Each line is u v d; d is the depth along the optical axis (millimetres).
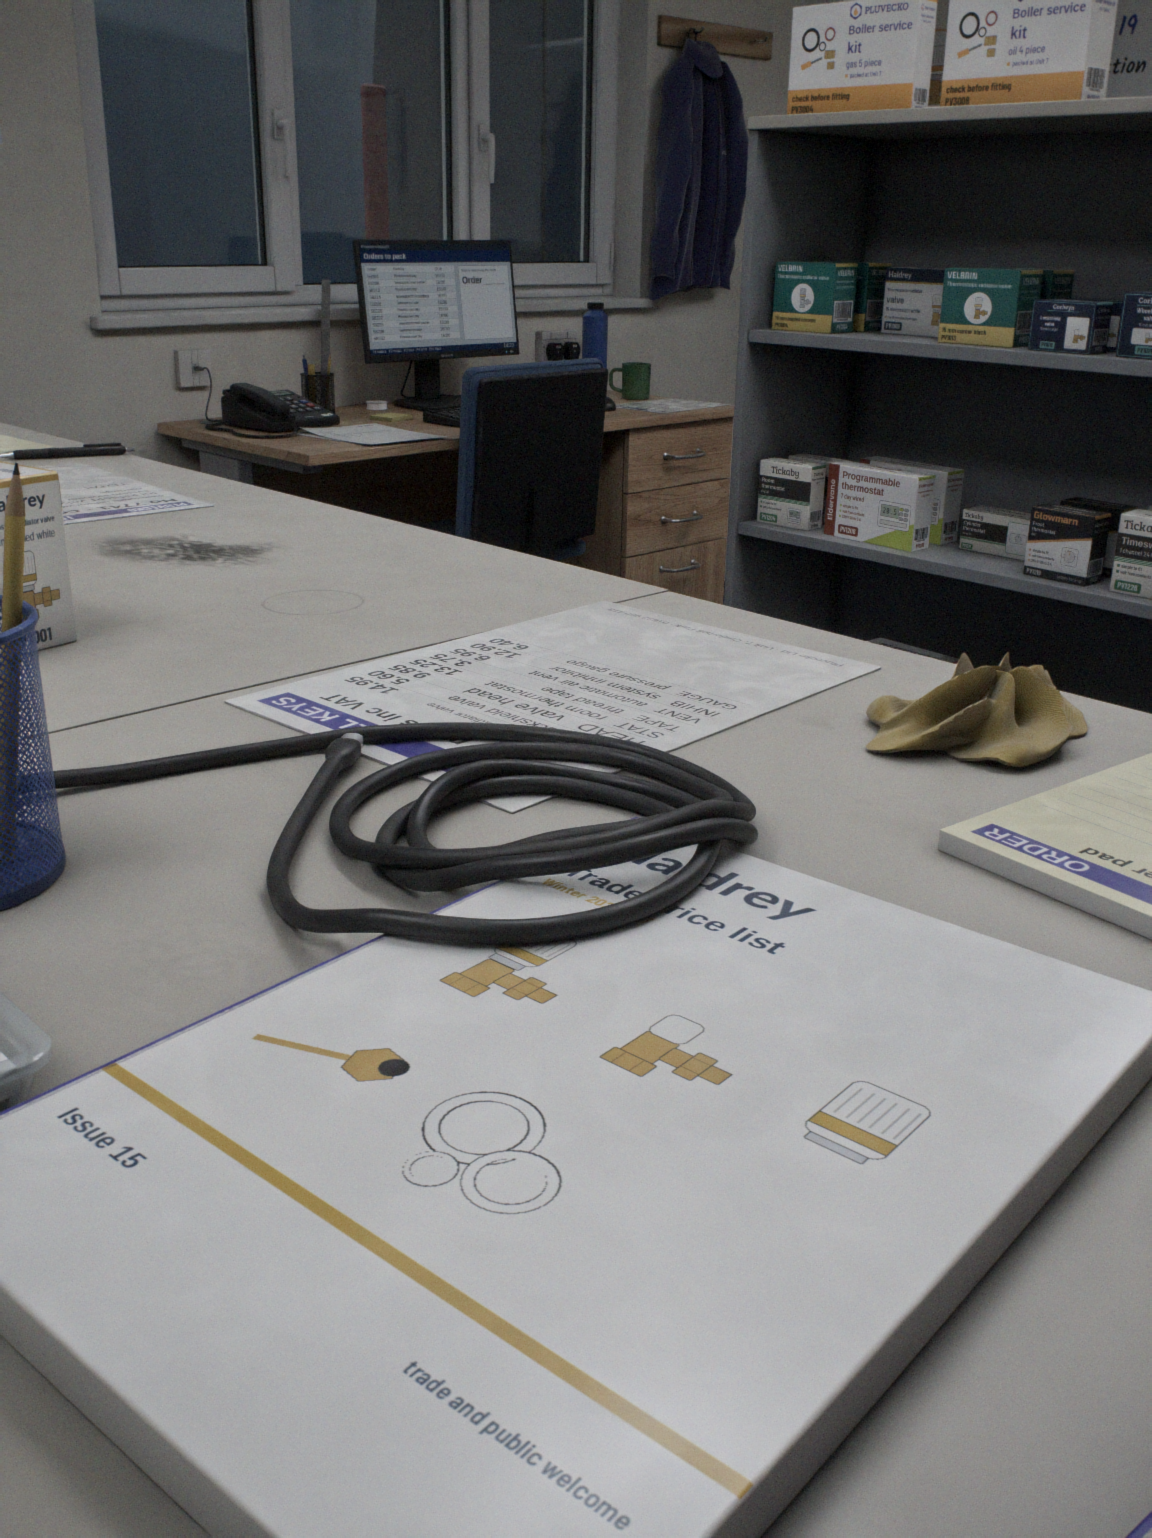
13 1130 352
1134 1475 279
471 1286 303
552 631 855
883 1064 386
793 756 662
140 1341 286
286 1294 299
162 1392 273
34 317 3143
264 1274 305
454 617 888
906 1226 323
